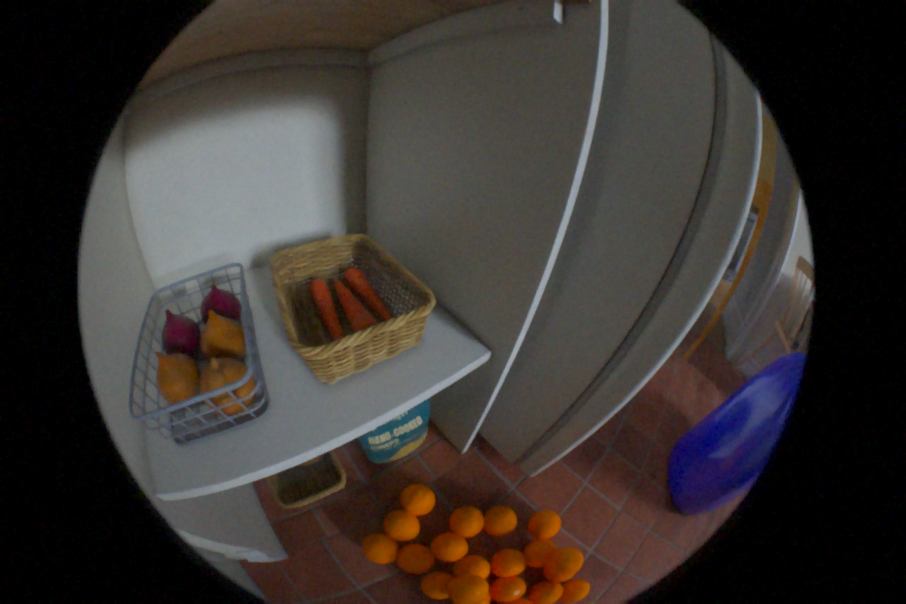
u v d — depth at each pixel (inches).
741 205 4.67
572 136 7.46
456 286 15.42
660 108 6.00
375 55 13.42
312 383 10.99
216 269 12.13
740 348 32.68
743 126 3.22
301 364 11.77
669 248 7.79
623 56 5.96
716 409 16.35
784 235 18.43
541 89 7.52
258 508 12.96
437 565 12.92
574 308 12.30
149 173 8.27
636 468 20.35
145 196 8.75
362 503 17.34
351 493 17.97
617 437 24.44
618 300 10.25
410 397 11.30
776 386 7.50
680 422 24.77
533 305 11.43
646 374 9.68
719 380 30.73
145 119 5.59
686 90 4.67
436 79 11.22
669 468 18.36
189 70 6.10
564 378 13.89
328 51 12.31
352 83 15.64
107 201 4.44
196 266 14.49
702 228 6.47
